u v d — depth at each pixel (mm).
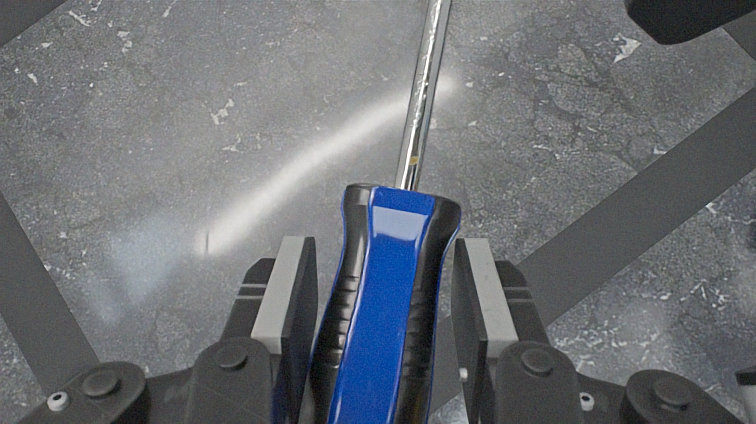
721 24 93
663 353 294
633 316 299
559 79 329
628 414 81
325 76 343
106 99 352
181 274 325
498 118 328
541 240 312
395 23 346
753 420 68
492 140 325
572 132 322
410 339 113
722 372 290
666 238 306
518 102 329
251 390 82
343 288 118
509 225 315
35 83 359
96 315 325
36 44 365
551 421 77
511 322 98
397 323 114
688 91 321
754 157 310
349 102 338
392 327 114
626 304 301
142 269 328
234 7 358
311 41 348
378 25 346
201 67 351
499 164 322
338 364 112
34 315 328
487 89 332
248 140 339
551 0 340
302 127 337
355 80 340
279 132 338
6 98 359
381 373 111
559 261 308
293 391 101
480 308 101
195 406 80
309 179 330
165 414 85
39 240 337
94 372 86
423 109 134
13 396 319
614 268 305
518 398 81
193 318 320
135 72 354
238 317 105
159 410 85
